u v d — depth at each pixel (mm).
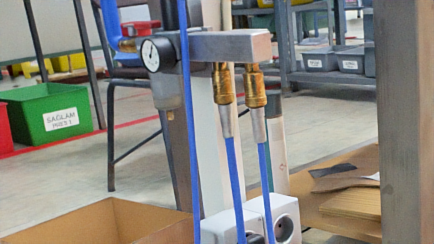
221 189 886
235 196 800
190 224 1383
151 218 1494
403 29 934
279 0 3663
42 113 3257
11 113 3307
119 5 2226
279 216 897
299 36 6643
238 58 698
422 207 1028
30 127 3232
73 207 2299
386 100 998
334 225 1289
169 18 756
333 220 1315
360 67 3514
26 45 4663
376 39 973
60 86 3604
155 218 1485
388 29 952
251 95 709
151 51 753
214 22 806
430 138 1002
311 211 1375
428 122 988
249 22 7331
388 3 937
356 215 1302
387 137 1021
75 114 3385
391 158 1029
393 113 997
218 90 745
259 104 713
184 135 1403
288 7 3864
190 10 804
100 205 1548
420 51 934
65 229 1485
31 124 3231
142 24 807
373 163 1645
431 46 951
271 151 1415
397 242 1081
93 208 1534
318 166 1681
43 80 3799
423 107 970
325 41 6461
